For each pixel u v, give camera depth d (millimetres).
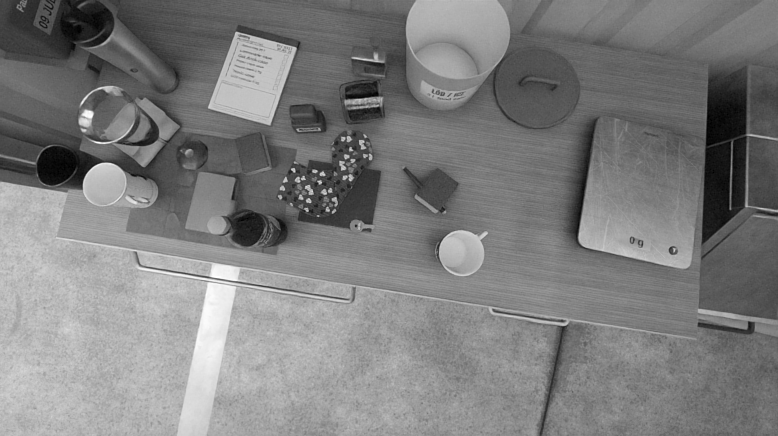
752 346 1481
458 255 624
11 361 1463
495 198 644
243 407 1445
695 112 666
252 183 645
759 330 1025
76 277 1507
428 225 638
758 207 614
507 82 664
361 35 683
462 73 672
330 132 658
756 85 642
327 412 1444
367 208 637
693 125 663
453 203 643
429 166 651
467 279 626
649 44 720
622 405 1450
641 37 703
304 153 653
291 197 637
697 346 1480
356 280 625
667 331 616
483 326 1488
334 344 1477
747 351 1478
